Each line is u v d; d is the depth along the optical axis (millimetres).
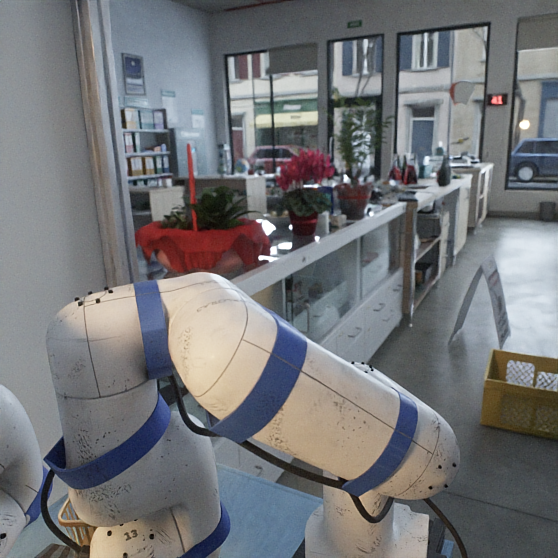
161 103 9412
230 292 371
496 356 2699
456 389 2792
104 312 372
